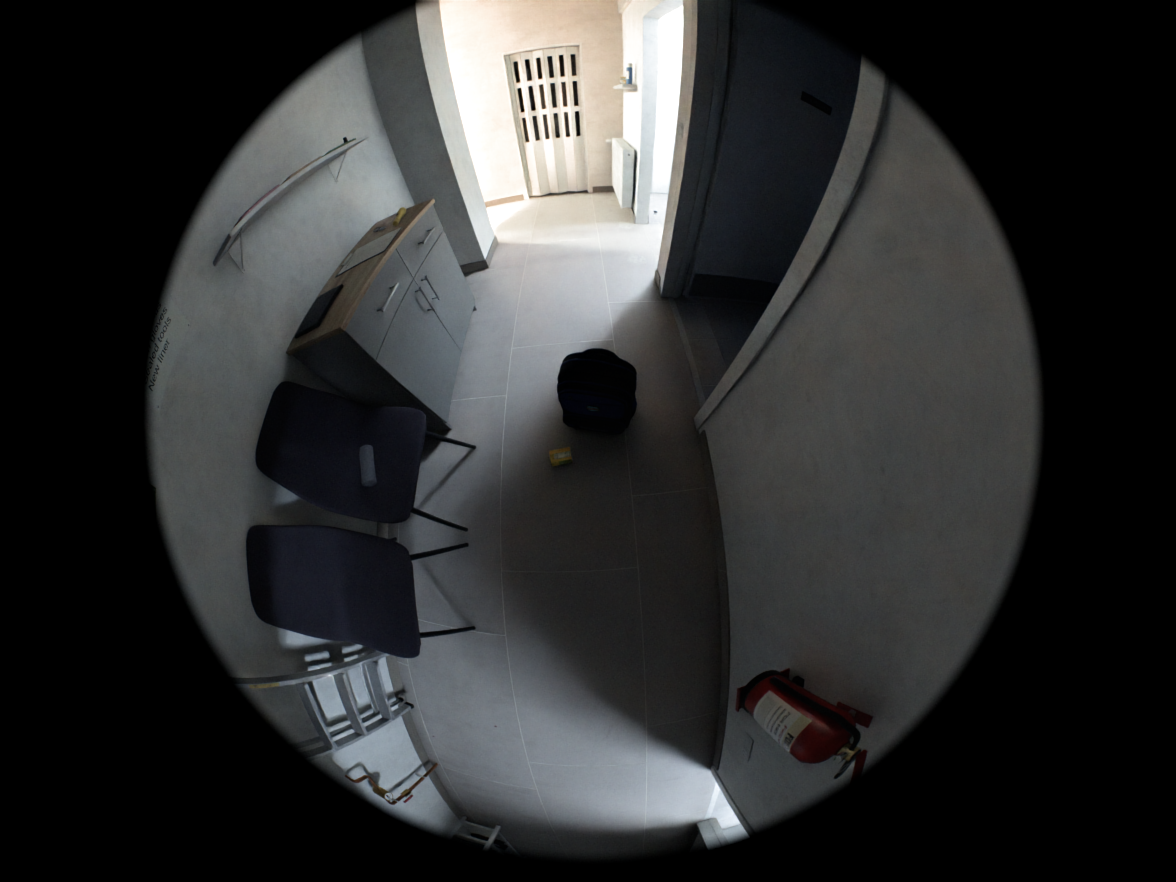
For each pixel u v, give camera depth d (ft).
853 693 0.526
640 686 2.679
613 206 7.890
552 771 1.746
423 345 3.567
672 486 3.999
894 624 0.555
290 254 1.587
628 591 3.375
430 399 3.764
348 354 2.303
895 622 0.555
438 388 4.018
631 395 3.422
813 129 1.588
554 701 2.577
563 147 6.838
